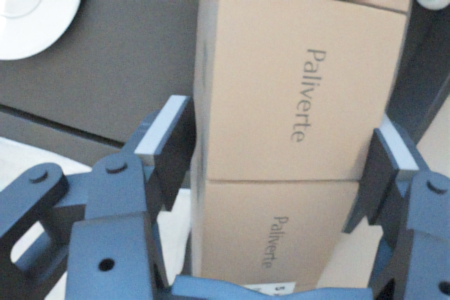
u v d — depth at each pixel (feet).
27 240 1.123
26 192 0.194
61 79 0.843
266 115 0.241
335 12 0.205
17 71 0.814
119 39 0.806
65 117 0.901
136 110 0.913
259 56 0.218
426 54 0.829
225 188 0.272
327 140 0.257
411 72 0.879
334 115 0.246
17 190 0.195
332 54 0.221
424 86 0.811
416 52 0.875
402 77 0.916
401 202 0.200
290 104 0.238
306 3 0.201
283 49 0.217
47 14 0.716
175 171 0.283
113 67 0.843
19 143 0.922
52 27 0.721
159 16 0.787
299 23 0.208
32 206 0.183
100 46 0.810
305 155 0.262
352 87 0.235
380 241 0.229
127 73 0.856
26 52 0.736
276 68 0.223
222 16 0.202
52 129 0.917
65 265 0.221
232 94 0.231
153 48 0.828
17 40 0.730
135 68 0.851
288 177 0.272
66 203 0.207
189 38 0.824
